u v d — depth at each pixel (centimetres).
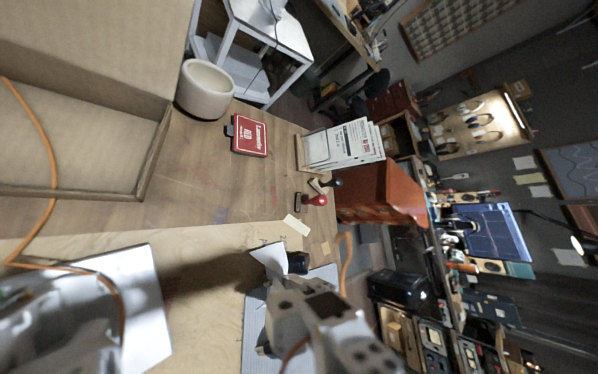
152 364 16.1
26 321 9.7
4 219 13.9
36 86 16.4
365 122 32.1
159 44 14.3
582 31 138.2
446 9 131.5
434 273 139.3
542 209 138.8
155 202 20.4
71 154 16.9
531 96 152.9
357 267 177.4
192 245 21.7
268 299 15.0
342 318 10.0
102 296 15.2
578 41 138.9
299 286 18.5
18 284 12.8
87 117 18.3
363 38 129.5
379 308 169.4
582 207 122.7
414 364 141.7
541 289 128.5
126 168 19.3
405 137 230.6
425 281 173.9
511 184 153.3
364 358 8.2
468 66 189.3
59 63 13.9
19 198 14.6
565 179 129.8
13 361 9.2
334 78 201.5
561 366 118.9
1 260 13.4
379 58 133.7
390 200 92.0
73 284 13.6
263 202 30.0
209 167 25.5
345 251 171.3
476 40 160.6
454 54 174.4
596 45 132.4
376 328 172.1
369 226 198.2
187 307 19.8
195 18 89.9
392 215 124.6
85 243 16.2
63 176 16.2
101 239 16.9
